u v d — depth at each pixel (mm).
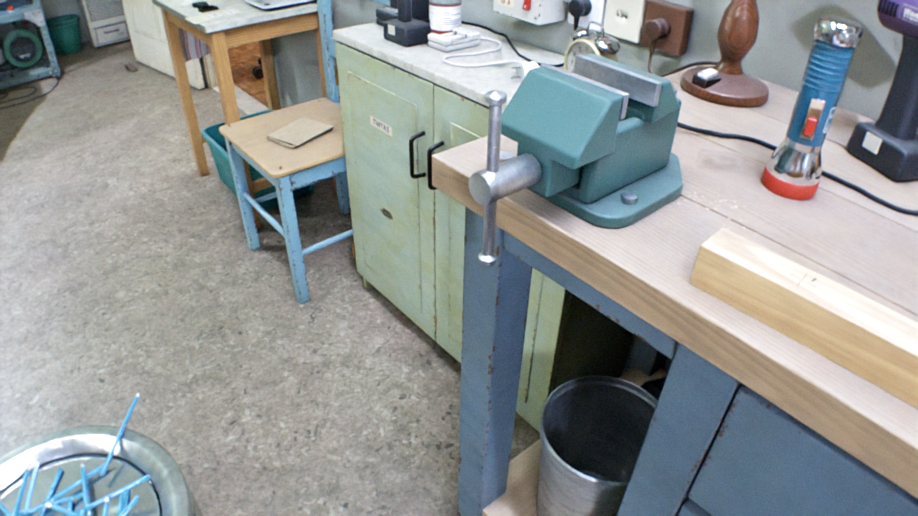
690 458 578
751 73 954
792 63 893
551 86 531
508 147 696
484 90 1067
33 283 1835
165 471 637
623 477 1056
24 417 1393
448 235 1323
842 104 855
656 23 991
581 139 498
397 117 1299
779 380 424
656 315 500
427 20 1414
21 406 1421
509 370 858
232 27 1710
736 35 804
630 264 514
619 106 502
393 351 1641
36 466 608
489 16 1385
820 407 403
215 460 1333
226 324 1711
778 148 617
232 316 1739
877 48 783
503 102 466
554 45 1268
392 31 1278
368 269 1733
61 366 1545
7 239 2039
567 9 1202
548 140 517
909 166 642
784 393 424
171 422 1415
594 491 843
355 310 1776
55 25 3742
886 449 371
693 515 605
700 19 987
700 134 743
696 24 997
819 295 419
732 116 798
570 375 1276
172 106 3064
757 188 632
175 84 3340
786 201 611
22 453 639
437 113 1184
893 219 588
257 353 1620
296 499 1262
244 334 1679
